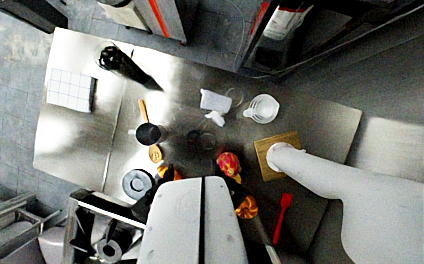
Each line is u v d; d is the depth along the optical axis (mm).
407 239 114
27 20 1063
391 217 124
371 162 357
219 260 73
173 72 424
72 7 1237
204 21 1187
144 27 1086
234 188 160
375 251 135
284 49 1010
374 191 141
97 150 459
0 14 1282
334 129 412
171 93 430
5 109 1362
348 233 168
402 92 325
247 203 408
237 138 430
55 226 1107
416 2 326
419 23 314
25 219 1235
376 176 155
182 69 422
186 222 95
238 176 382
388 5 361
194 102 428
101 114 448
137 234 507
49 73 447
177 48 1218
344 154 416
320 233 439
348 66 514
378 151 347
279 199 438
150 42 1226
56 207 1420
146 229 93
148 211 126
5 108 1361
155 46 1226
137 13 956
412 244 111
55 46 438
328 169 216
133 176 446
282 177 432
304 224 441
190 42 1208
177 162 446
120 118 445
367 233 143
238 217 451
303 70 833
